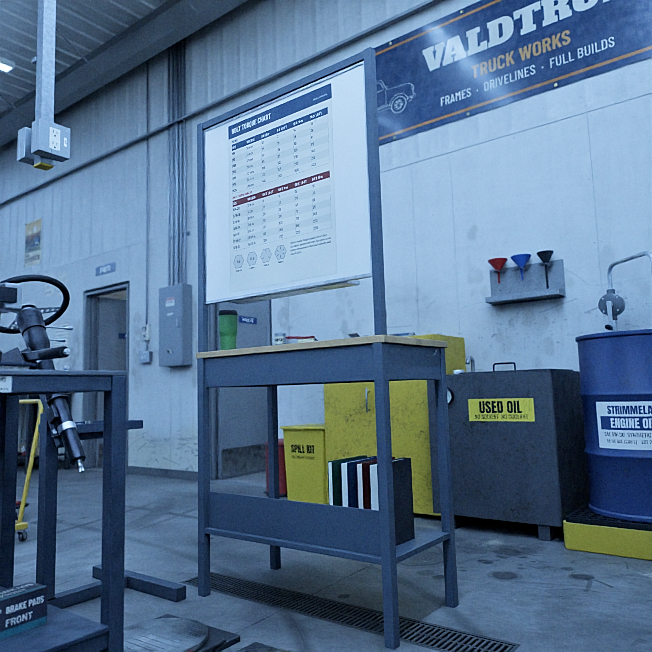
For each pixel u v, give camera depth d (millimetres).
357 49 4744
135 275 6360
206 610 2180
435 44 4301
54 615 1482
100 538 3357
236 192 2407
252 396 5994
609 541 2735
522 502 3077
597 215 3539
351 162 2061
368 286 4508
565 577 2434
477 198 4016
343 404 4006
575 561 2650
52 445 2269
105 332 7039
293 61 5166
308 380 2097
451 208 4130
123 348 7211
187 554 2958
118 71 6363
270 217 2280
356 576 2524
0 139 7929
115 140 6794
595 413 2924
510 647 1798
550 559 2691
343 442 3983
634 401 2771
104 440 1469
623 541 2700
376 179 1978
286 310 5000
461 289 4039
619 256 3449
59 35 6294
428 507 3569
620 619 1987
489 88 4018
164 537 3332
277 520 2153
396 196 4413
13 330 2557
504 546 2924
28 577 2660
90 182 7057
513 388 3149
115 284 6638
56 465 2274
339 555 1952
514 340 3790
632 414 2770
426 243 4230
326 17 4970
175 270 5862
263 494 4656
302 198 2187
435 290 4159
